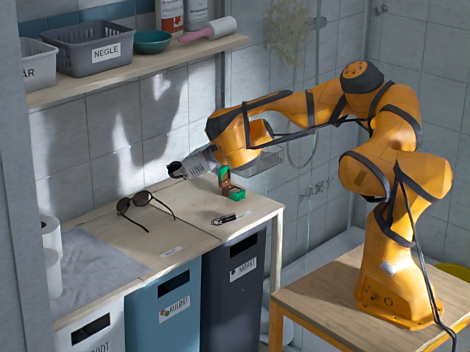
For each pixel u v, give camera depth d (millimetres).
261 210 2374
